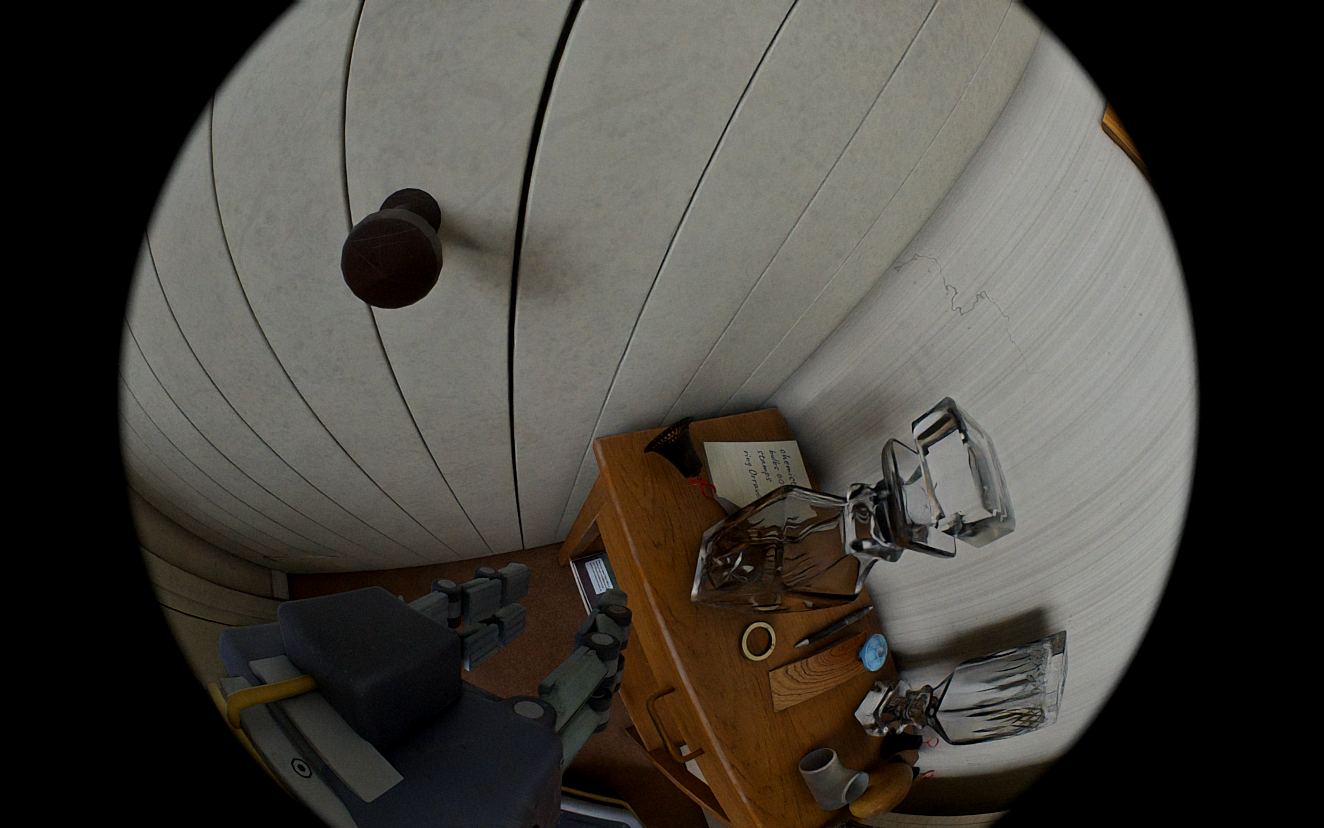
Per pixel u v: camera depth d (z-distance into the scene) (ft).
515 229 0.498
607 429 1.297
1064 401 0.459
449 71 0.221
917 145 0.517
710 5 0.231
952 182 0.648
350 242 0.254
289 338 0.388
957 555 0.805
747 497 1.161
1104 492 0.279
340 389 0.571
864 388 1.186
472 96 0.272
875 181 0.621
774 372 1.415
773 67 0.344
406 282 0.336
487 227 0.469
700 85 0.365
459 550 2.246
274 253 0.252
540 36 0.230
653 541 0.973
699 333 0.972
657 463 1.141
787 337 1.184
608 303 0.741
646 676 2.058
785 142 0.494
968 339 0.772
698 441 1.259
